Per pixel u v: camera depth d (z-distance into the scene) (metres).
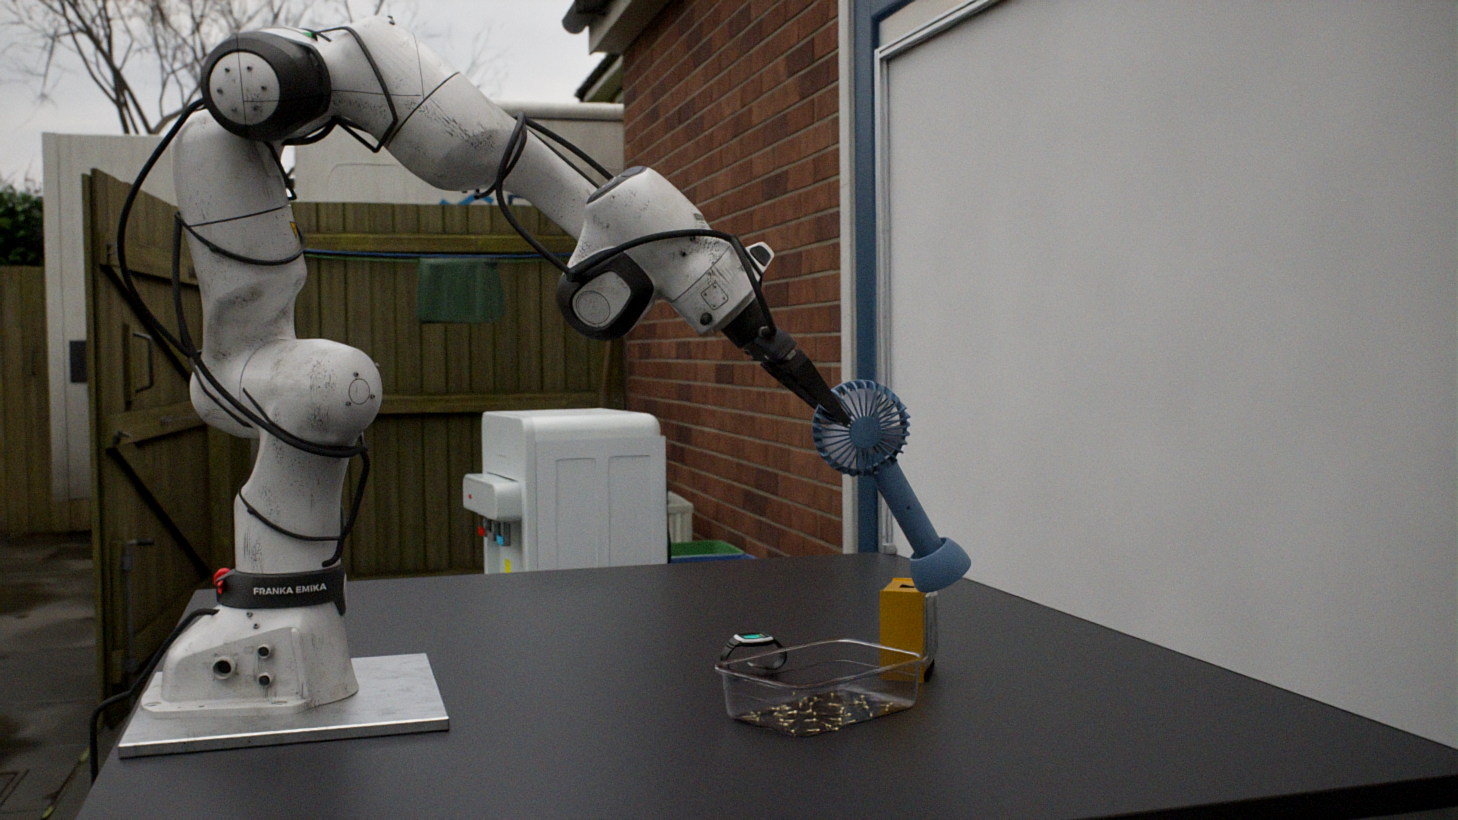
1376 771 1.240
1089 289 1.905
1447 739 1.313
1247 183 1.576
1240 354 1.595
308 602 1.464
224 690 1.442
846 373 3.233
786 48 3.662
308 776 1.263
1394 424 1.368
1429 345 1.323
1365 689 1.415
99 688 4.048
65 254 5.799
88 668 5.177
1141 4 1.769
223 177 1.393
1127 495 1.826
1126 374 1.822
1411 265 1.342
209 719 1.411
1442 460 1.311
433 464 5.881
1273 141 1.532
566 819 1.139
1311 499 1.486
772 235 3.823
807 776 1.245
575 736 1.383
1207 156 1.646
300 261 1.461
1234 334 1.605
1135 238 1.795
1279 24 1.518
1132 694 1.522
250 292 1.423
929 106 2.387
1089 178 1.898
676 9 4.871
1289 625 1.525
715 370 4.459
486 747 1.349
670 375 5.098
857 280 3.191
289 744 1.367
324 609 1.482
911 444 2.493
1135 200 1.793
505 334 5.937
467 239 5.834
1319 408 1.471
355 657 1.754
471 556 5.934
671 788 1.216
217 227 1.402
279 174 1.441
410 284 5.827
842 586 2.230
